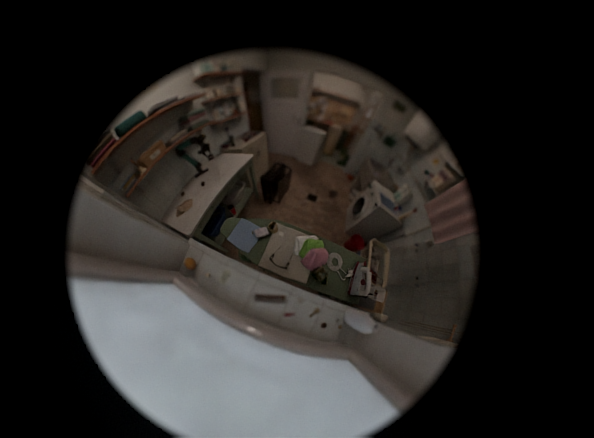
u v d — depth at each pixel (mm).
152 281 222
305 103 875
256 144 1166
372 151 1171
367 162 1081
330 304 381
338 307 375
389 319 647
